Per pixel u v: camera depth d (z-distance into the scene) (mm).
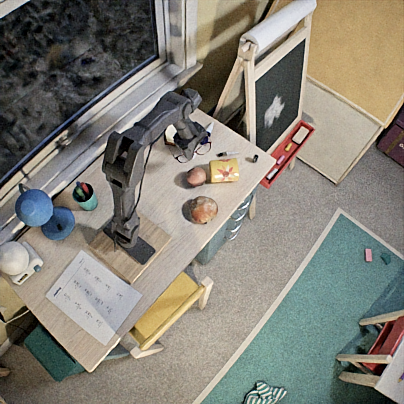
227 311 1719
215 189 1225
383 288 1791
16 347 1545
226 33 1482
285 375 1566
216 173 1171
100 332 976
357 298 1763
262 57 1281
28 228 1114
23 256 951
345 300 1757
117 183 820
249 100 1178
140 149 738
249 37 979
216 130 1347
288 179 2100
